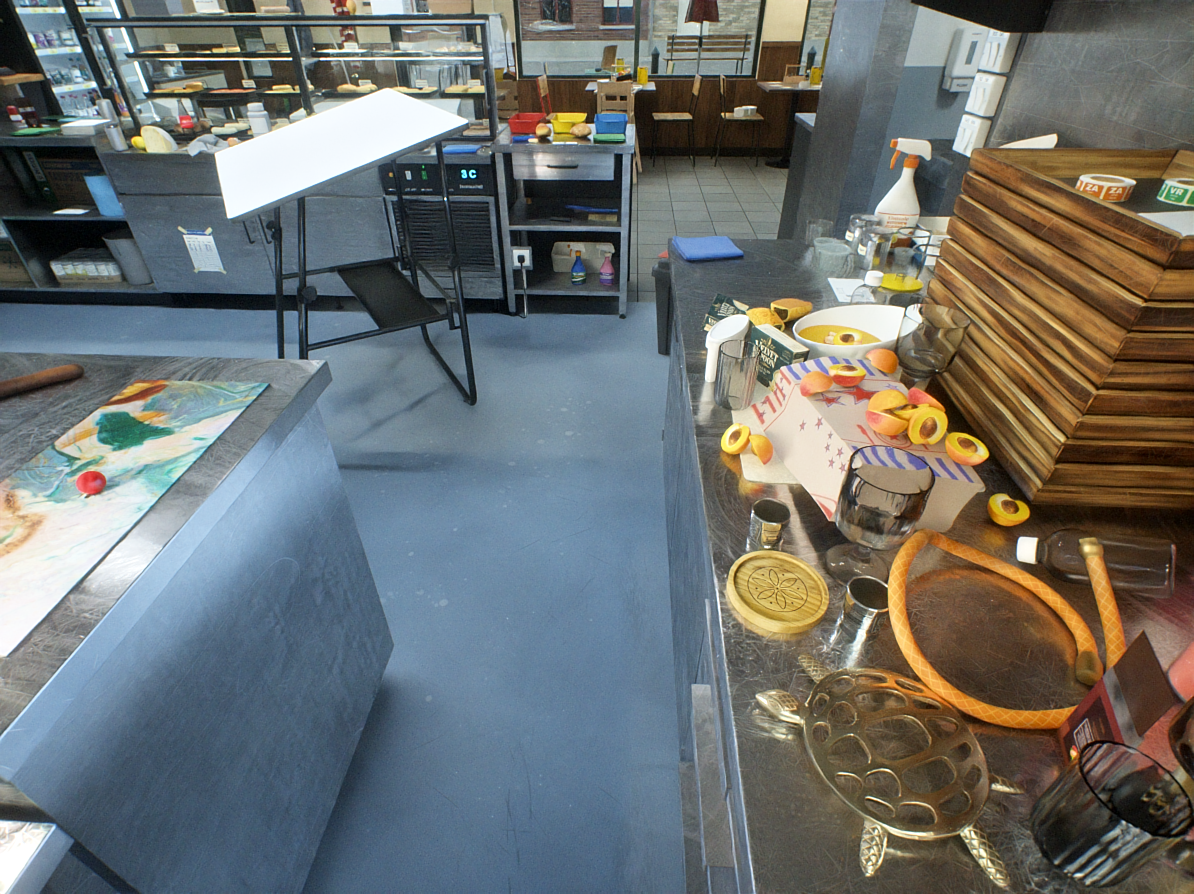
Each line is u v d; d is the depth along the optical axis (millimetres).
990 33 1507
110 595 694
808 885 462
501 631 1723
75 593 697
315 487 1129
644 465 2336
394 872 1246
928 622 657
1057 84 1306
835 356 1027
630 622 1745
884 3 2234
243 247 3294
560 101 6757
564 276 3519
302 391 1067
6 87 3408
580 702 1547
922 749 546
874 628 627
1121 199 817
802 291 1408
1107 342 669
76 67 4964
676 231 4716
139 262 3501
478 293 3380
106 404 1022
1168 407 689
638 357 3047
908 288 1405
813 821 498
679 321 1283
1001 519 760
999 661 618
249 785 953
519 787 1380
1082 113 1231
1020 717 554
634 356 3056
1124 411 697
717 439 934
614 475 2288
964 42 2649
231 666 899
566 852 1274
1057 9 1314
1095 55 1201
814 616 649
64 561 733
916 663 574
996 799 511
